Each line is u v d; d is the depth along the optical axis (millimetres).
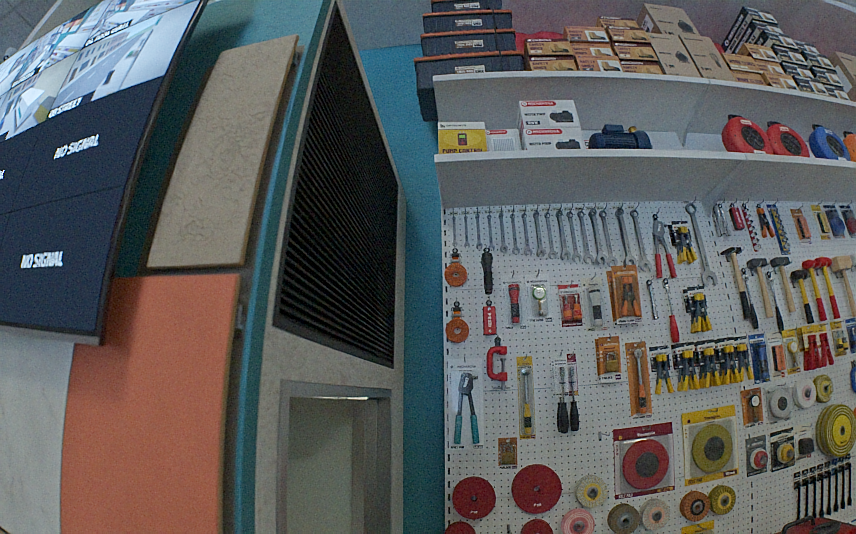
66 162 462
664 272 1395
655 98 1435
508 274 1475
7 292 405
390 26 2035
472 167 1316
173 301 420
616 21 1523
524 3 1857
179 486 336
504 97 1511
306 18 648
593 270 1438
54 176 458
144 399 377
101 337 364
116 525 320
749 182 1300
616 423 1217
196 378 381
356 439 994
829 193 1304
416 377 1458
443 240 1559
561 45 1450
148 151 571
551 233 1496
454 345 1400
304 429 1050
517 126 1514
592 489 1107
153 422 366
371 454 1083
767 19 1458
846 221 1329
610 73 1350
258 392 427
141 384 385
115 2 617
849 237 1302
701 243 1393
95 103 495
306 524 940
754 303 1287
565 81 1401
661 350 1280
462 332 1378
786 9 1507
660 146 1611
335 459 995
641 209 1506
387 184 1328
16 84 612
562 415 1193
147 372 389
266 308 466
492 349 1326
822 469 970
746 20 1518
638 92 1415
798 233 1356
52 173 462
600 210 1527
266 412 440
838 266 1215
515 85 1441
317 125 695
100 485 340
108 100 489
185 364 388
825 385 1068
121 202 414
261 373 441
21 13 1460
